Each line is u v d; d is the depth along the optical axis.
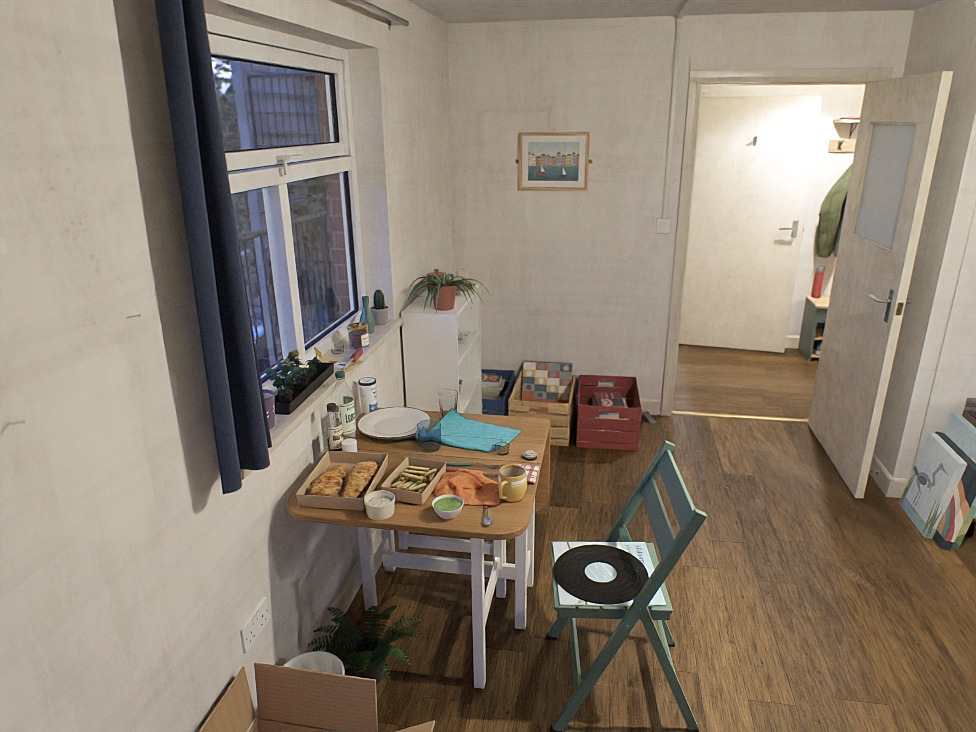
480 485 2.043
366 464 2.144
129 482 1.377
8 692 1.104
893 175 3.116
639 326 4.165
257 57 2.044
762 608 2.611
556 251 4.094
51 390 1.166
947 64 2.981
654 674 2.307
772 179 5.027
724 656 2.379
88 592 1.277
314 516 1.938
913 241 2.885
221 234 1.496
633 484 3.515
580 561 2.162
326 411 2.369
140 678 1.439
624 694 2.227
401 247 3.135
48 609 1.182
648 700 2.203
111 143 1.276
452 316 3.095
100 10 1.227
